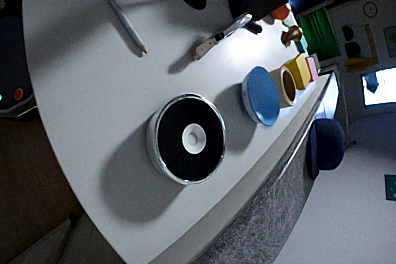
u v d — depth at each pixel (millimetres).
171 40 201
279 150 353
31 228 453
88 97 142
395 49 919
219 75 251
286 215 272
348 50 1609
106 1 141
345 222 861
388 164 892
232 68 270
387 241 470
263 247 227
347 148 1490
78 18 123
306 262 819
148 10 178
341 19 1471
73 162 133
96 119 149
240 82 281
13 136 423
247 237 200
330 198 1161
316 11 934
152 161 175
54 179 572
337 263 655
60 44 115
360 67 1538
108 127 157
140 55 176
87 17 130
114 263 227
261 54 332
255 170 330
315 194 1327
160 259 209
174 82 205
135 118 175
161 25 191
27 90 340
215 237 212
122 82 165
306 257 854
